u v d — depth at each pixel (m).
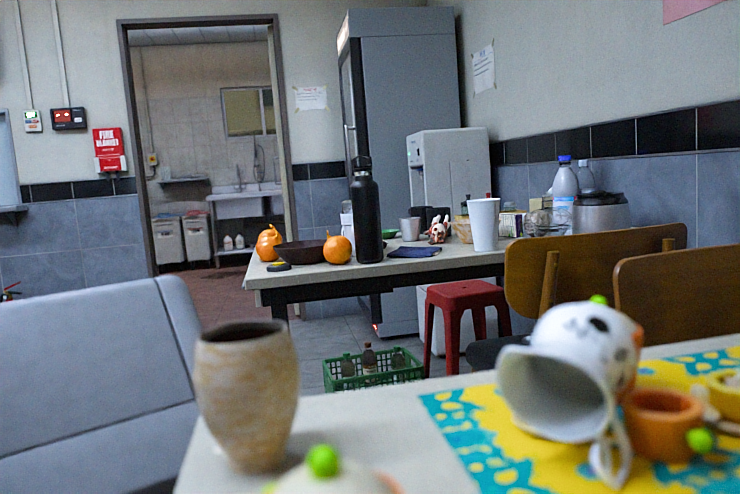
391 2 3.642
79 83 3.376
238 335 0.470
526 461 0.413
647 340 0.865
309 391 2.515
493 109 2.747
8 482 0.536
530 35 2.288
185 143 6.845
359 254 1.403
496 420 0.484
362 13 2.934
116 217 3.497
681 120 1.479
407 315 3.173
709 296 0.903
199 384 0.411
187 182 6.903
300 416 0.527
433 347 2.809
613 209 1.511
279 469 0.432
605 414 0.370
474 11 2.860
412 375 2.474
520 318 2.656
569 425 0.396
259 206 6.489
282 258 1.484
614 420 0.403
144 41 6.435
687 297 0.893
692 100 1.443
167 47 6.686
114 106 3.426
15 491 0.534
